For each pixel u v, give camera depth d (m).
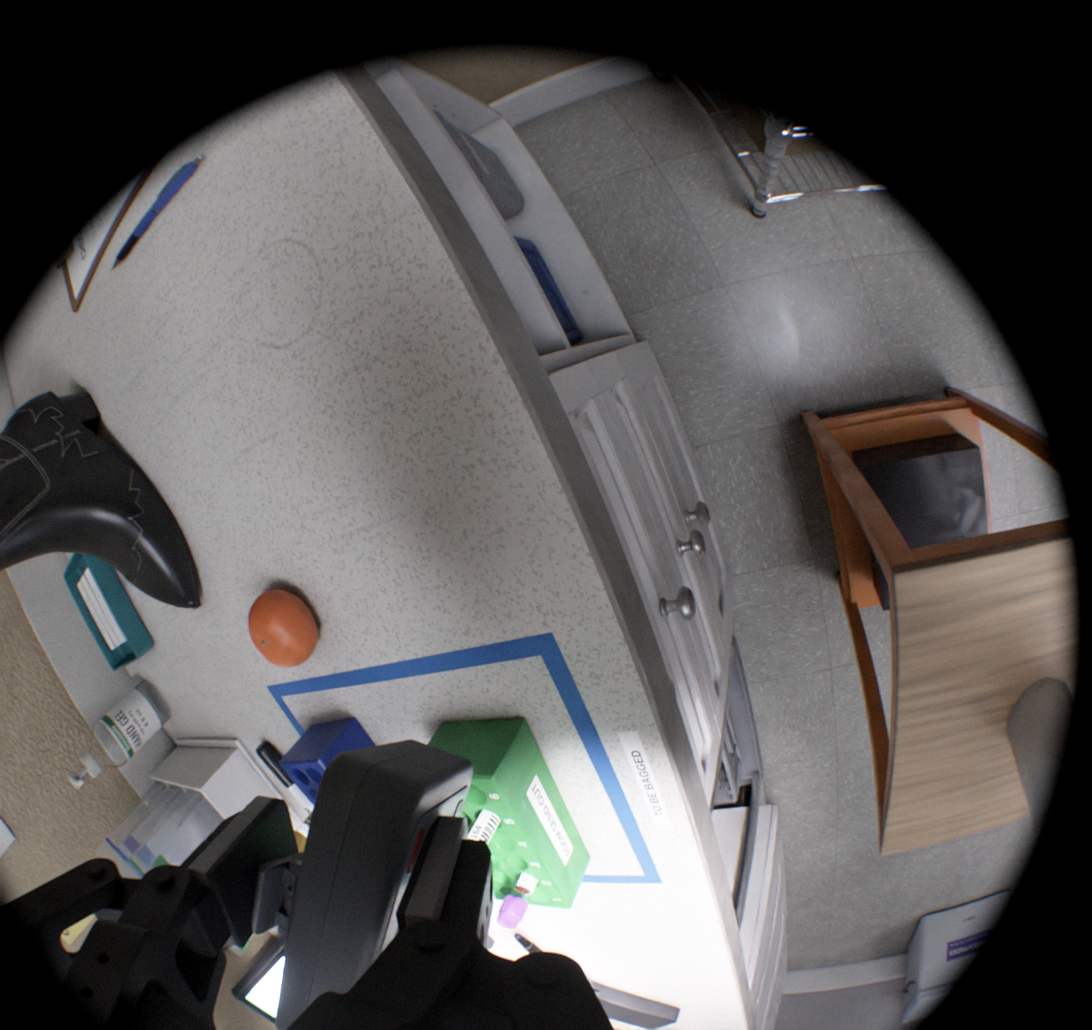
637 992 0.513
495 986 0.069
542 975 0.064
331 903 0.092
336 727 0.391
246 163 0.179
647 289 0.877
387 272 0.203
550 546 0.251
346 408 0.252
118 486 0.330
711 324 0.867
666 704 0.292
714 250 0.772
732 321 0.845
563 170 0.773
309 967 0.091
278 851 0.114
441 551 0.278
